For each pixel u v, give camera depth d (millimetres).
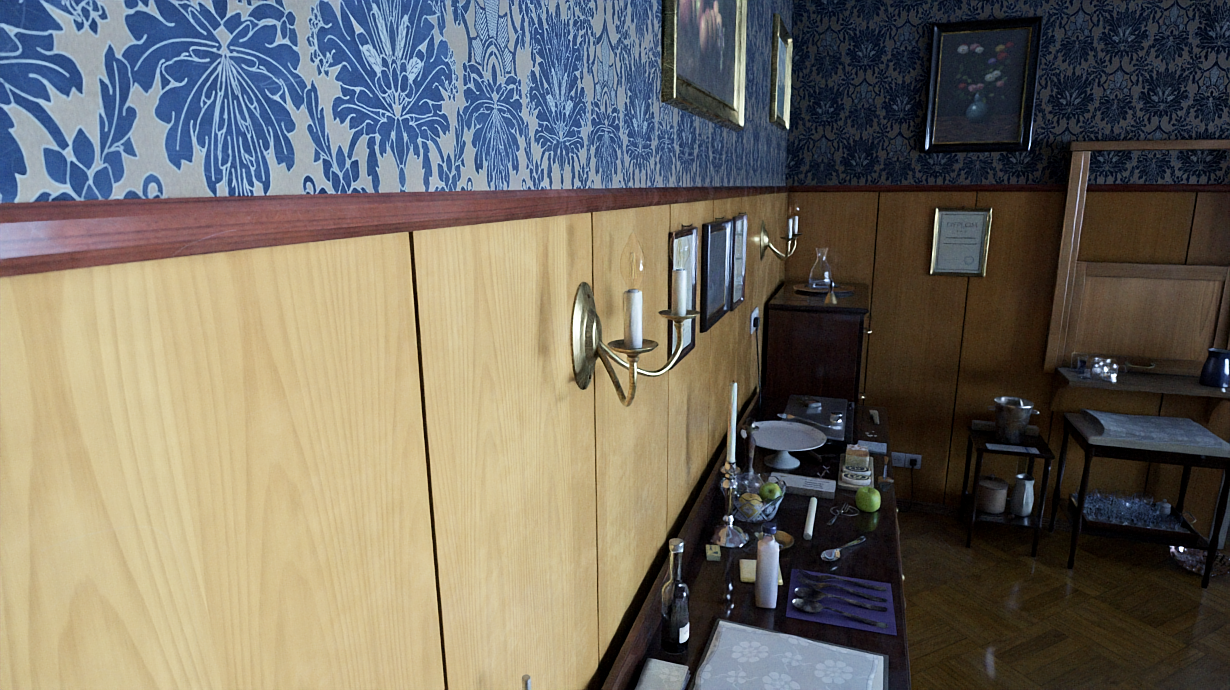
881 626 1485
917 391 3803
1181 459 3026
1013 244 3478
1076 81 3245
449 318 732
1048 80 3286
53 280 364
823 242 3814
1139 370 3362
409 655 703
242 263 480
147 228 400
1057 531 3657
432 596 736
